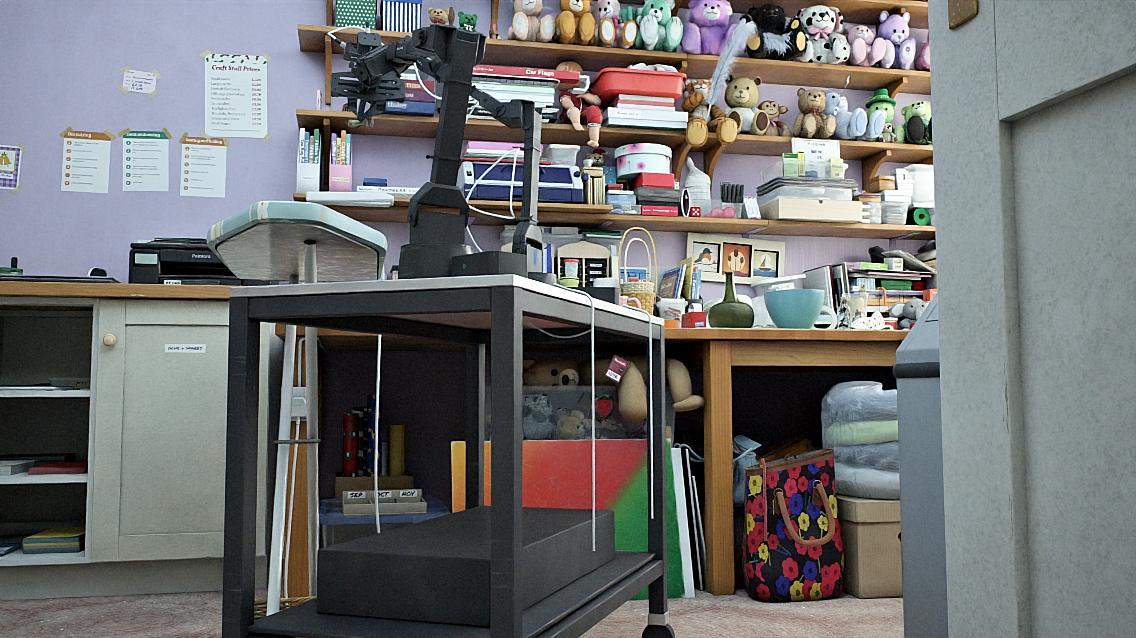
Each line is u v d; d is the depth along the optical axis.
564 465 2.748
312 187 3.229
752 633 2.301
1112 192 0.782
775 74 3.775
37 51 3.316
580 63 3.641
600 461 2.774
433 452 3.500
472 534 1.719
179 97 3.404
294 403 2.463
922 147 3.773
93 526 2.702
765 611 2.530
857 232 3.785
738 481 2.889
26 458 3.014
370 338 2.679
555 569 1.711
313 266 1.751
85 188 3.315
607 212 3.457
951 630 0.960
